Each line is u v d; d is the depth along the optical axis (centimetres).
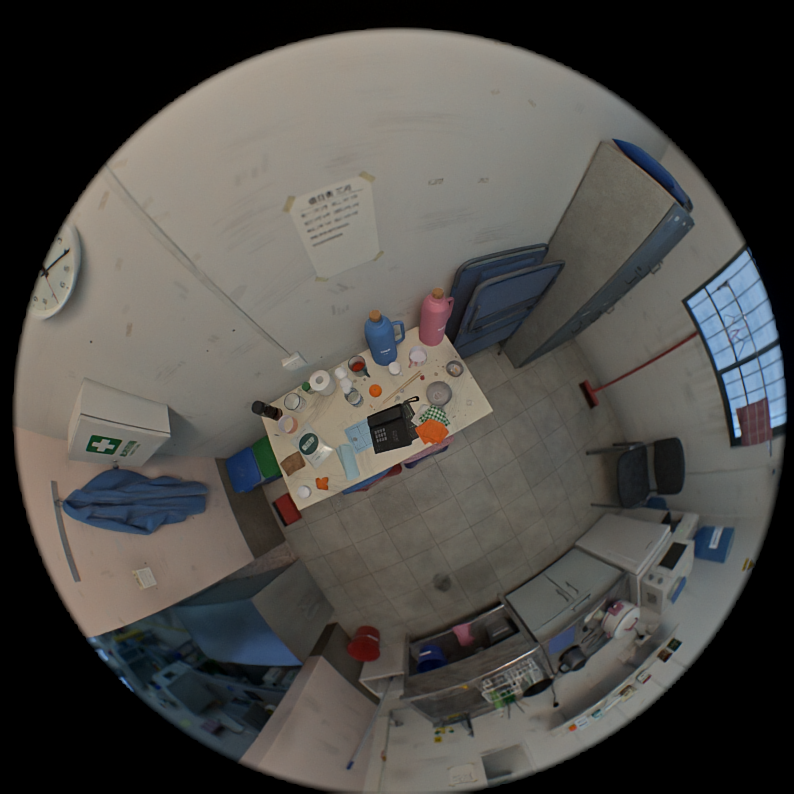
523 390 182.2
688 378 77.6
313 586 154.8
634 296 101.3
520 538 158.5
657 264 66.1
